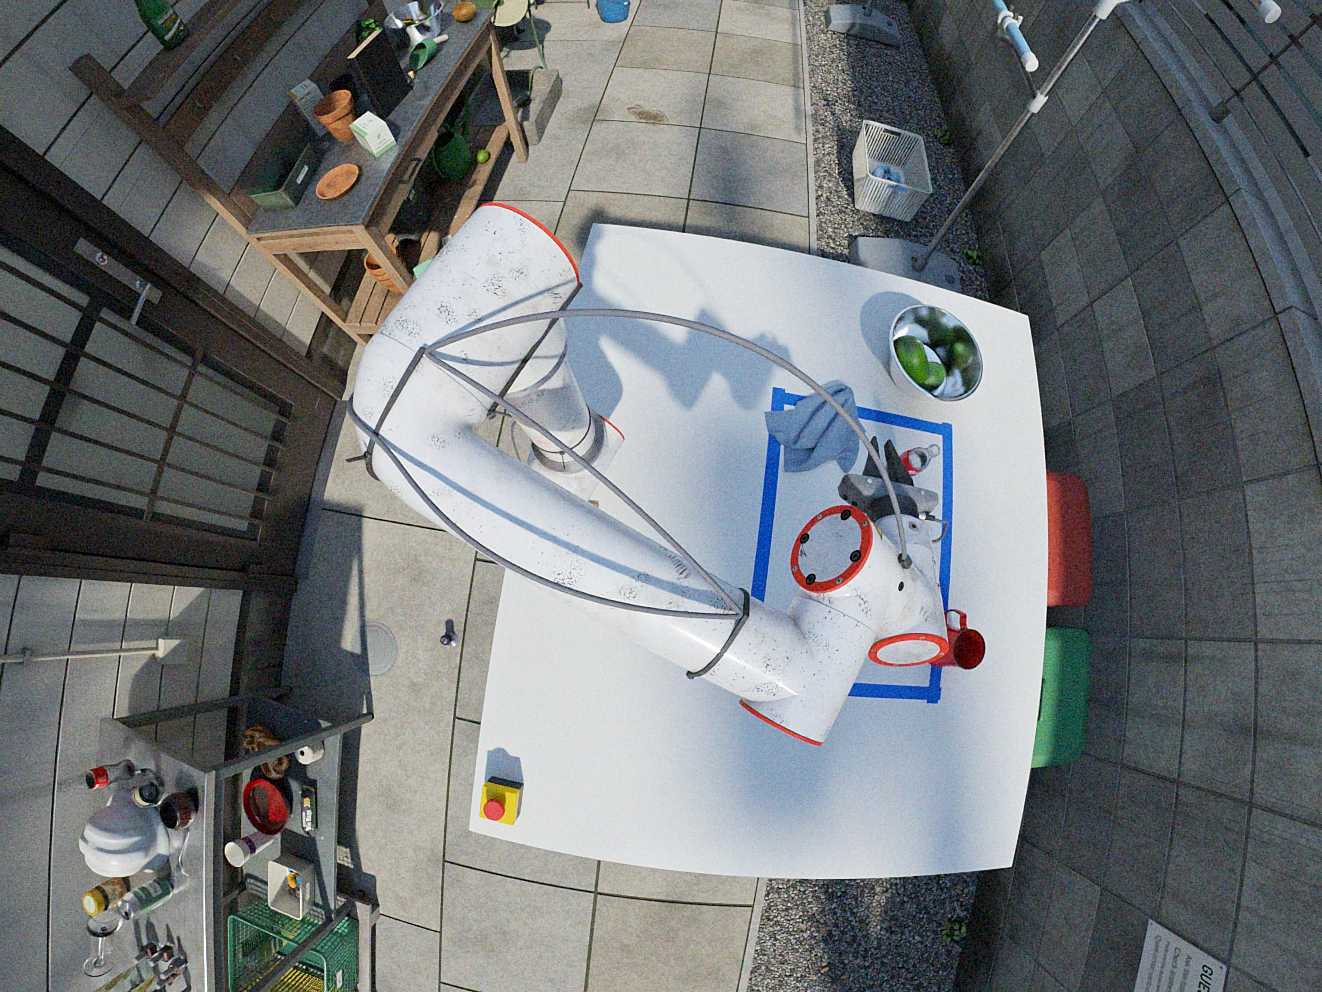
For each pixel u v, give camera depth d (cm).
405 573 166.7
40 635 64.2
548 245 34.2
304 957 119.7
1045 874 114.6
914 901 143.6
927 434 99.1
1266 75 62.8
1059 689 110.3
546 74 216.0
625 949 137.5
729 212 208.2
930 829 80.1
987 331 106.4
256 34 85.7
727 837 79.6
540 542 32.0
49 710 64.6
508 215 32.8
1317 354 62.4
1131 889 83.4
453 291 31.2
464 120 173.8
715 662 33.2
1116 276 123.4
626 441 96.3
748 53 243.7
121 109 60.4
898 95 241.4
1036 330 169.4
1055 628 115.8
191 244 94.4
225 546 126.4
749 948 138.6
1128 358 120.2
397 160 114.8
